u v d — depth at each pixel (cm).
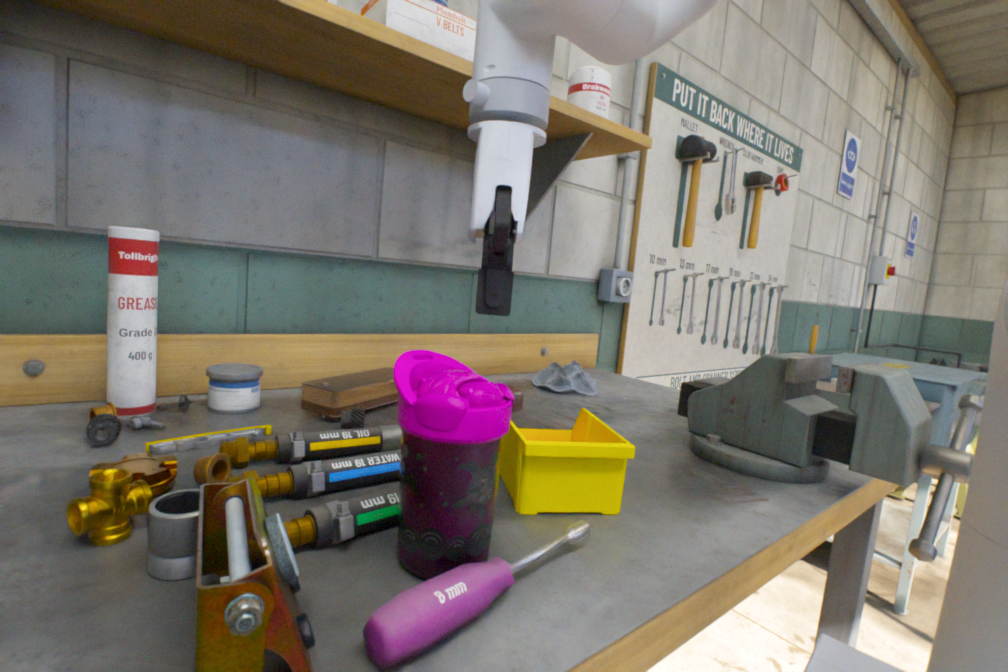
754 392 64.0
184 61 71.0
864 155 246.1
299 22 60.5
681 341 158.7
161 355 72.3
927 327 365.5
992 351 26.0
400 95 83.2
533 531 43.7
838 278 246.1
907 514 237.2
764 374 63.0
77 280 67.1
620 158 132.2
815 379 63.9
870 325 275.8
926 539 48.9
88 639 27.2
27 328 64.6
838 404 203.3
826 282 236.6
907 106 279.5
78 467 47.9
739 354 185.0
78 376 66.7
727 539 45.2
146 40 68.0
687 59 144.7
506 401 36.1
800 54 188.7
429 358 40.0
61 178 64.8
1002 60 298.3
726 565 40.8
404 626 27.0
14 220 62.4
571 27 40.4
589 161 125.1
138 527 38.5
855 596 82.6
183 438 55.3
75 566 33.2
